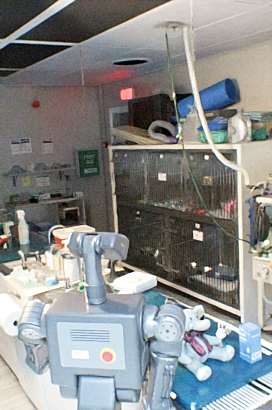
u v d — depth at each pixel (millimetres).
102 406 1256
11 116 5934
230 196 4282
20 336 1391
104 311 1231
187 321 1589
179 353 1262
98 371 1251
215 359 1623
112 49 3790
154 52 4090
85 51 3797
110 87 6303
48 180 6342
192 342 1576
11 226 3874
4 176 5976
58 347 1262
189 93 4788
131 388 1241
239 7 2692
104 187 6886
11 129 5955
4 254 3286
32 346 1416
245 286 3548
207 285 4222
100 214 6903
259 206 3217
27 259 3220
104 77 5736
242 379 1488
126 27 3016
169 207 4201
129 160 5109
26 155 6116
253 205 3247
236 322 1974
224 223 3617
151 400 1317
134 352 1216
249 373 1518
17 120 5987
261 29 3385
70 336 1245
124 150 4755
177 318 1246
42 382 2595
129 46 3714
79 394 1280
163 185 4606
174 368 1291
